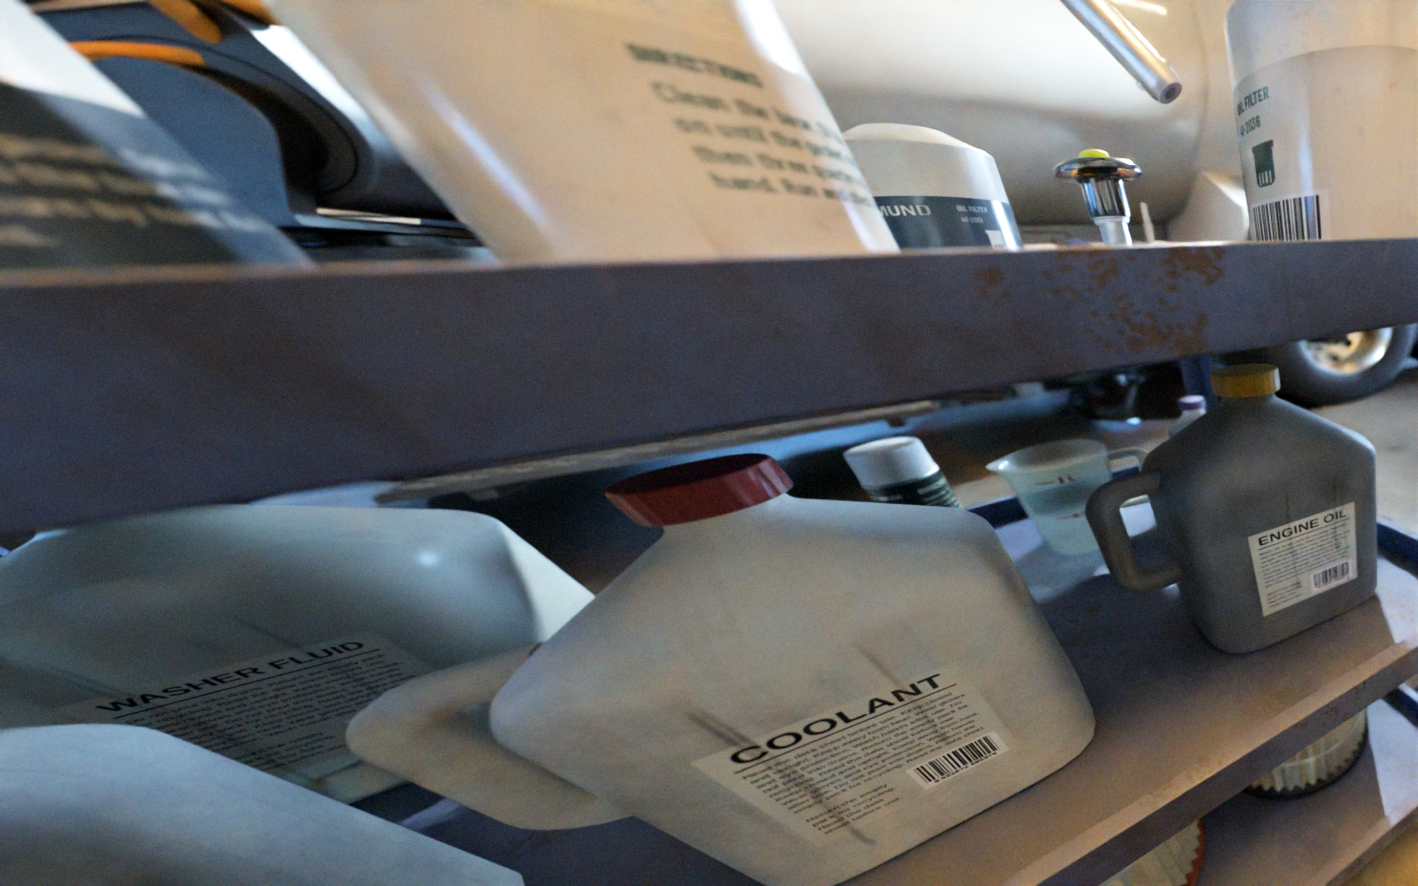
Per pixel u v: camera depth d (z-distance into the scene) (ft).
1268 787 1.810
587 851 0.935
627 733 0.592
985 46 4.485
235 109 0.504
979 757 0.882
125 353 0.231
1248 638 1.264
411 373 0.275
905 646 0.731
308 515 0.999
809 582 0.674
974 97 4.743
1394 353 8.996
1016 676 0.870
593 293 0.299
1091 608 1.543
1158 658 1.315
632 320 0.311
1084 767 1.028
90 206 0.319
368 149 0.553
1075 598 1.600
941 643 0.761
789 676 0.661
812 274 0.348
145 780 0.583
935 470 1.670
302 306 0.250
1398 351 9.027
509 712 0.552
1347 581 1.363
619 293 0.304
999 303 0.417
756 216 0.449
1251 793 1.818
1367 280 0.629
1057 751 0.991
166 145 0.361
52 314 0.219
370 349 0.265
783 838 0.750
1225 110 5.931
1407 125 0.753
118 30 0.480
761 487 0.671
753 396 0.356
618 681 0.577
